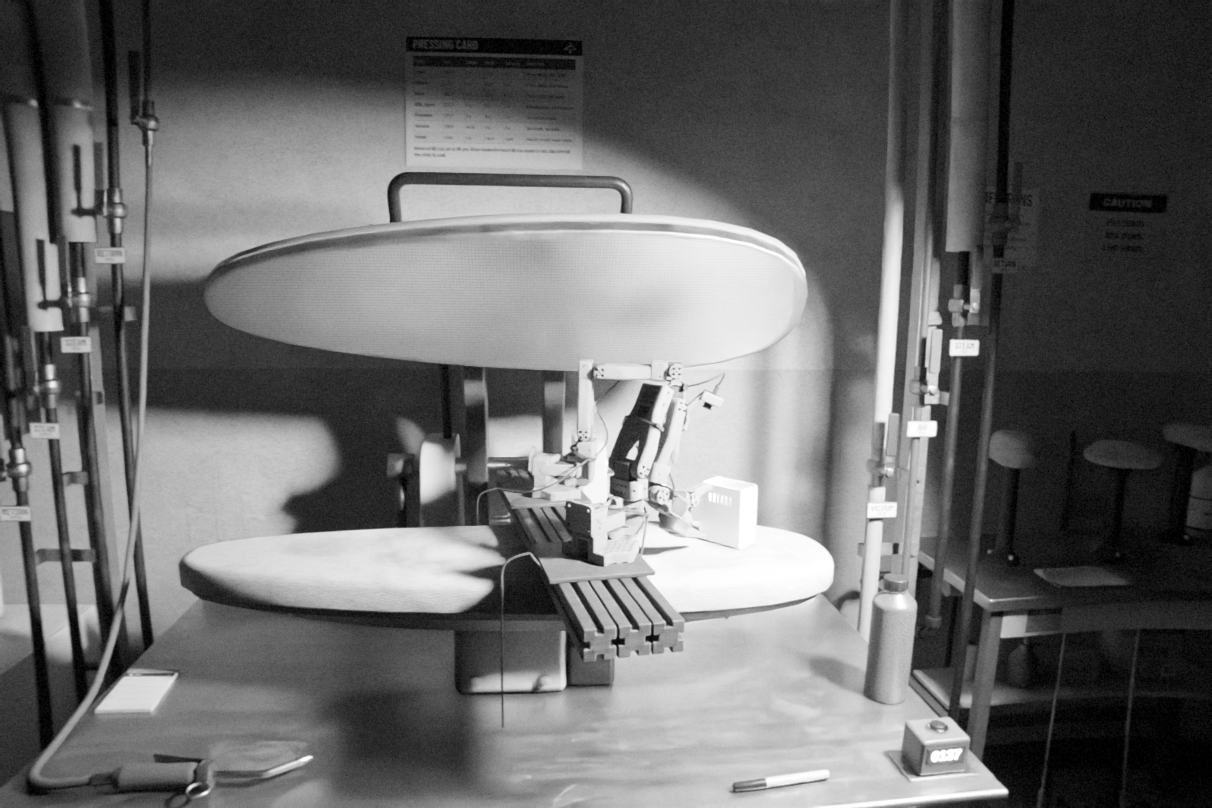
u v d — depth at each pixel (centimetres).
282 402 191.2
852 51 189.1
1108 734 224.1
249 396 190.4
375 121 183.2
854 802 96.0
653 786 100.4
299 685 124.4
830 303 198.0
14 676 158.0
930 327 155.4
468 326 140.7
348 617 114.1
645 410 115.5
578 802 97.0
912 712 117.6
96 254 133.6
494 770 103.4
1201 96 197.4
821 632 146.5
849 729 113.4
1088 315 203.9
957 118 143.1
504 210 188.5
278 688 123.2
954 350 148.2
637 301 138.9
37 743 165.8
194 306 186.2
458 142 185.1
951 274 199.3
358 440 194.0
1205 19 194.6
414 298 135.8
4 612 182.6
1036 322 203.0
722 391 199.2
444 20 181.0
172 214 182.6
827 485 205.1
